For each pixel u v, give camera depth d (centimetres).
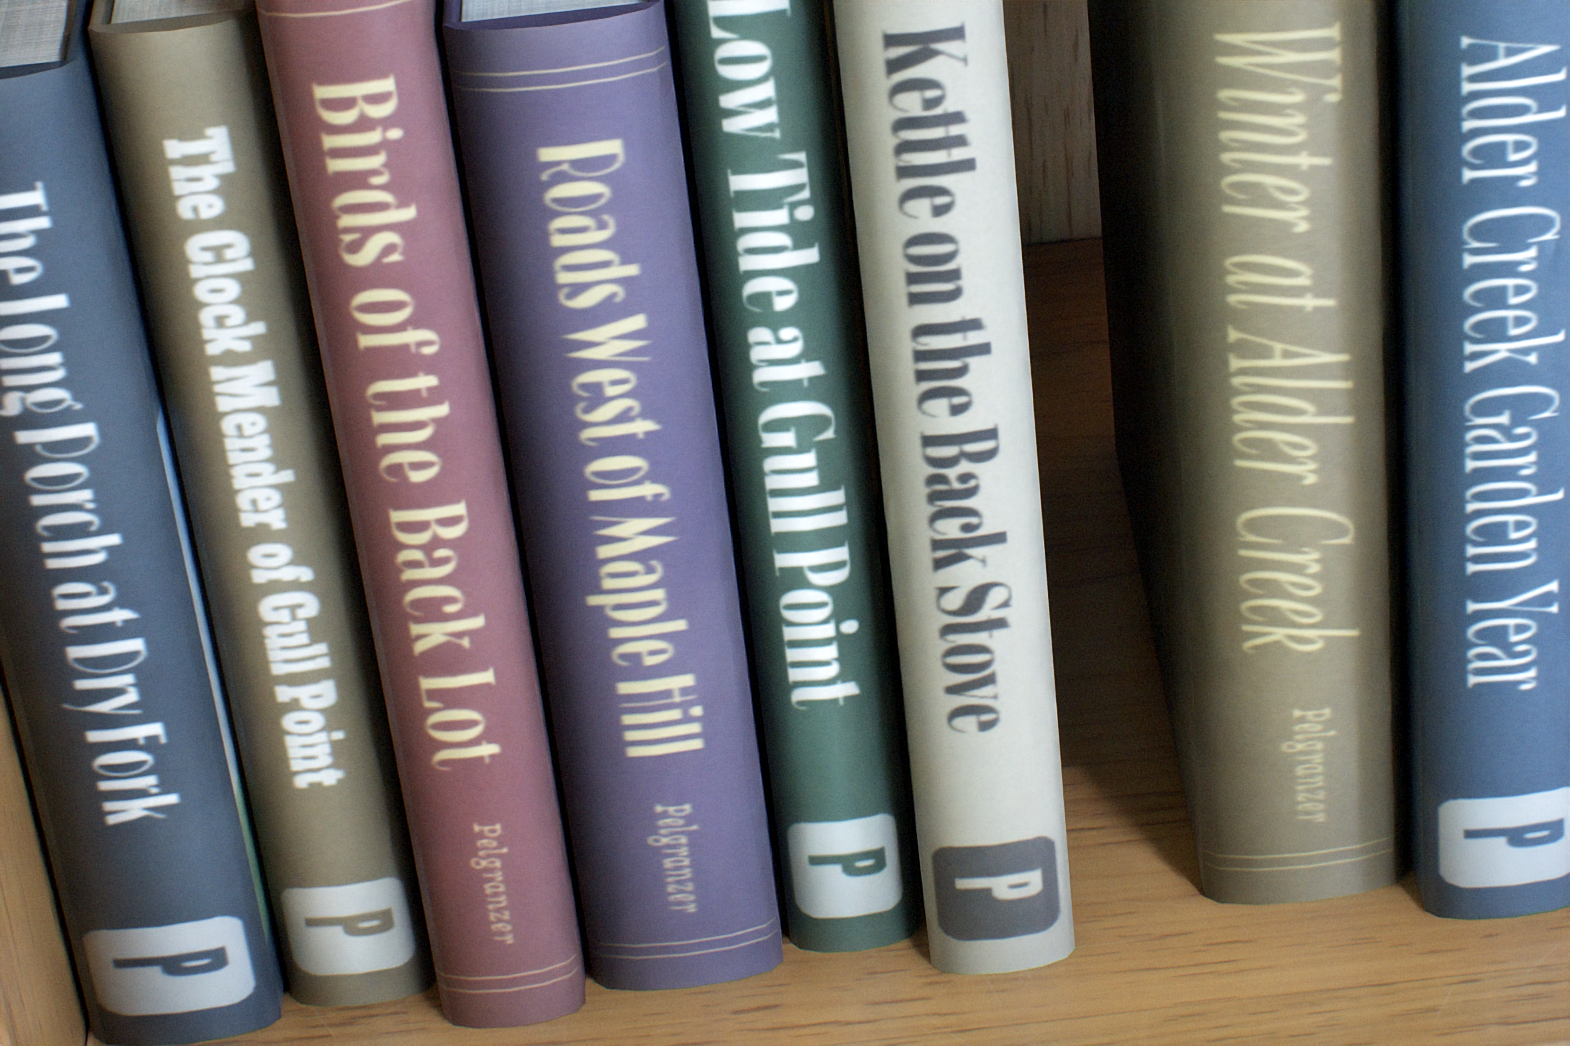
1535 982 75.0
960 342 69.0
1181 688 78.0
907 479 70.6
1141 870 78.5
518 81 66.5
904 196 67.5
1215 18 67.4
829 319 70.0
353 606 72.6
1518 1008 74.5
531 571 72.0
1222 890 77.4
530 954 75.4
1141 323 78.4
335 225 67.1
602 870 75.4
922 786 74.3
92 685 72.2
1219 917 77.2
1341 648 74.3
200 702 72.8
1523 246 68.8
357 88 65.7
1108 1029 74.9
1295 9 67.3
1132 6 72.6
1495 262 68.9
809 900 76.7
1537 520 71.8
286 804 74.6
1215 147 68.7
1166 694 82.3
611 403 69.8
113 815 73.7
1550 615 73.0
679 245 68.6
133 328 68.9
